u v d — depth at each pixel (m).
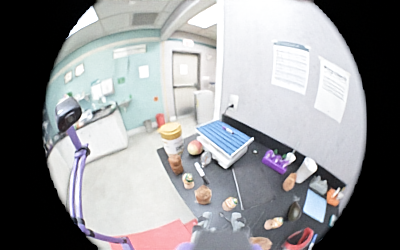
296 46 0.210
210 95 2.359
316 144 0.266
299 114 0.342
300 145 0.362
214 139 0.465
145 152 1.618
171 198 0.939
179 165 0.374
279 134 0.475
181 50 2.036
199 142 0.506
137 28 0.995
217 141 0.451
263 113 0.535
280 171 0.361
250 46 0.426
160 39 1.513
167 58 1.937
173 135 0.428
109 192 0.682
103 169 0.978
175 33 1.674
